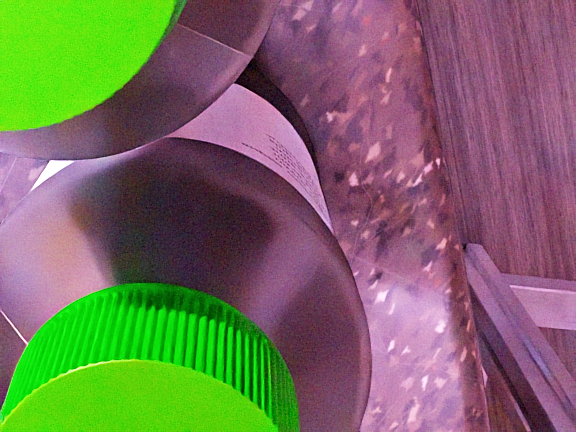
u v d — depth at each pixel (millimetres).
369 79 199
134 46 82
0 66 82
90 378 88
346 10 196
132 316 96
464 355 214
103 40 82
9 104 83
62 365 90
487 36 1102
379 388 214
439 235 208
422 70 201
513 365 836
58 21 81
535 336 892
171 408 89
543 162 1137
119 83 83
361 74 199
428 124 203
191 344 92
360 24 197
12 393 95
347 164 203
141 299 101
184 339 93
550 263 1164
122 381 88
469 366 215
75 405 89
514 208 1148
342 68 199
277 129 158
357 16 196
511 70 1111
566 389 792
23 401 89
